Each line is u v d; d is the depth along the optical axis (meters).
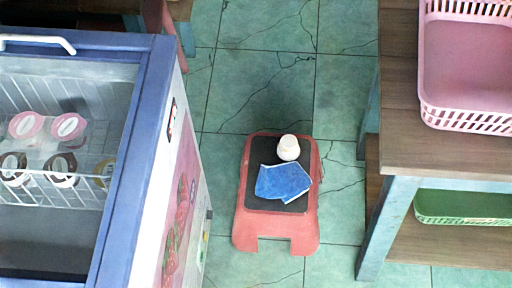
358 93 2.157
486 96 1.179
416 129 1.149
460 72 1.211
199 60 2.255
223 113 2.129
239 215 1.717
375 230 1.447
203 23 2.350
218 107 2.143
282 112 2.124
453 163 1.109
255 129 2.091
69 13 1.466
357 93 2.157
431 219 1.633
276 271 1.826
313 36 2.300
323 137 2.066
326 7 2.375
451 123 1.110
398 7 1.311
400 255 1.646
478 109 1.037
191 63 2.249
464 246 1.654
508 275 1.799
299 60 2.242
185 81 2.206
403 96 1.190
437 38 1.258
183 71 2.210
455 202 1.718
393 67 1.227
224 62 2.247
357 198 1.943
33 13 1.479
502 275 1.799
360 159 2.004
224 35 2.315
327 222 1.903
